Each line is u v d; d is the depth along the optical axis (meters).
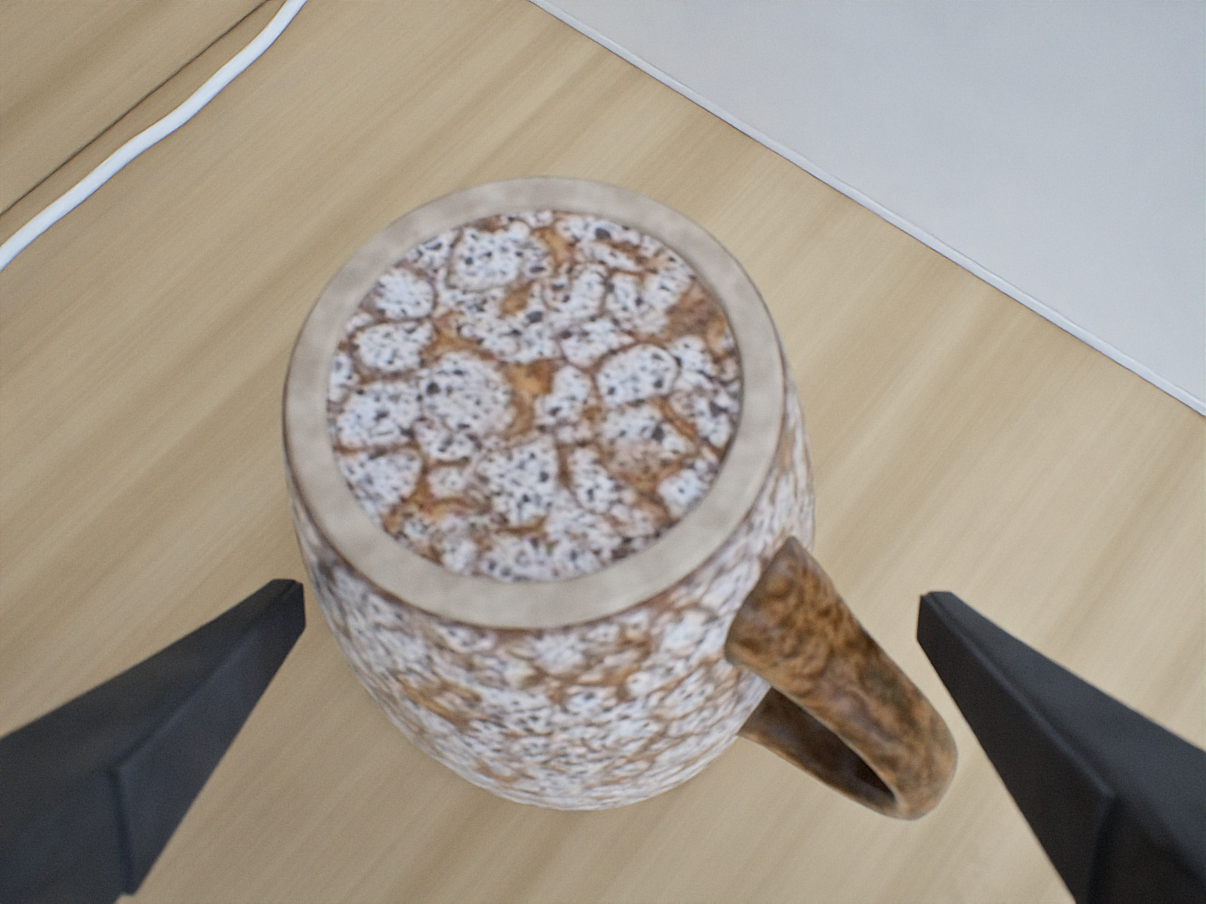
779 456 0.121
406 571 0.116
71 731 0.099
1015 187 0.212
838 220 0.250
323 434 0.123
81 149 0.271
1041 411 0.227
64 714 0.102
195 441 0.236
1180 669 0.203
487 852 0.197
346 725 0.208
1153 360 0.222
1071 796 0.096
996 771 0.115
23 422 0.241
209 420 0.238
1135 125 0.182
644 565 0.114
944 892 0.190
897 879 0.191
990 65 0.194
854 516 0.220
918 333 0.236
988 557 0.214
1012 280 0.233
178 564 0.224
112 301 0.253
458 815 0.200
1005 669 0.117
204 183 0.266
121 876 0.095
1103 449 0.222
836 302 0.241
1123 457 0.221
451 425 0.124
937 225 0.237
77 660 0.217
